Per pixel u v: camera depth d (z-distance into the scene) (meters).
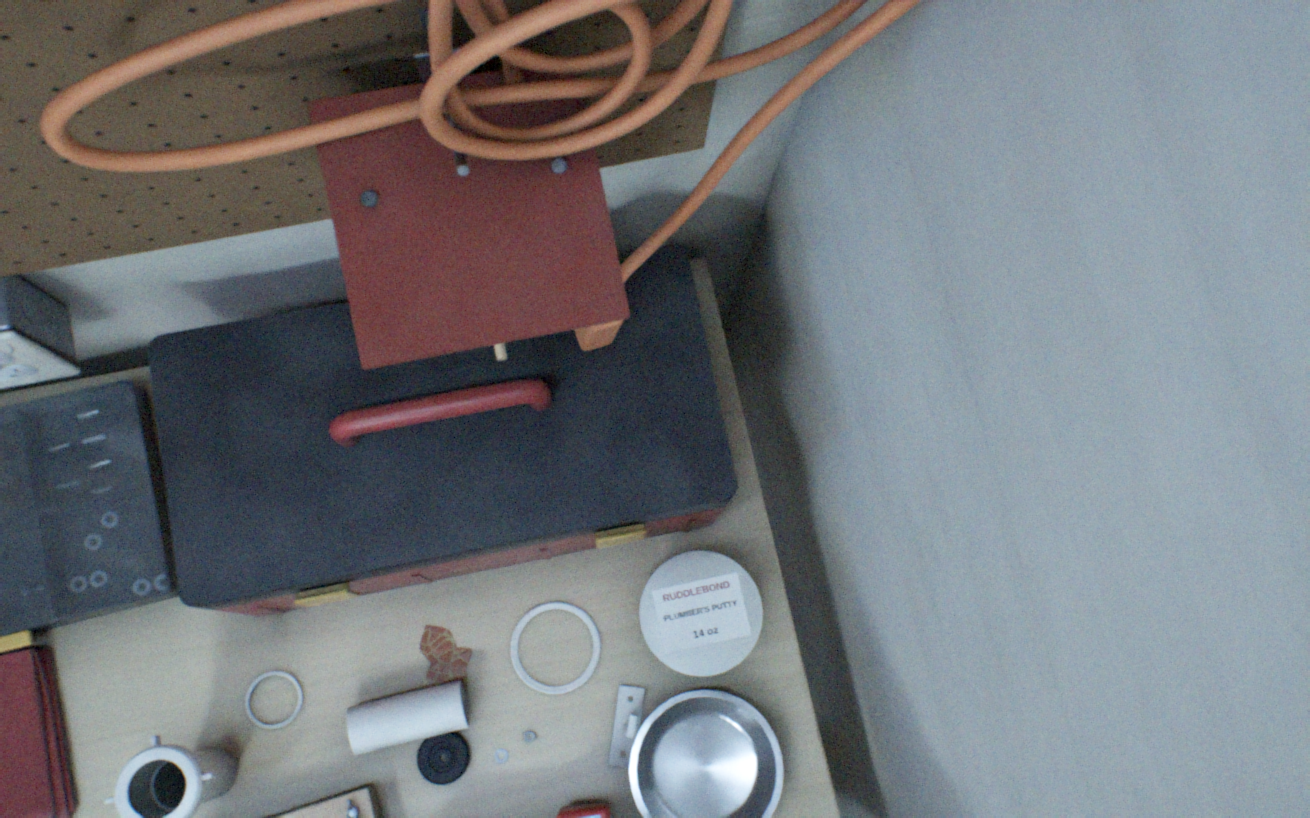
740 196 1.106
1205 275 0.437
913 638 0.936
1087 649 0.610
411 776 1.101
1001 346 0.635
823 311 1.000
